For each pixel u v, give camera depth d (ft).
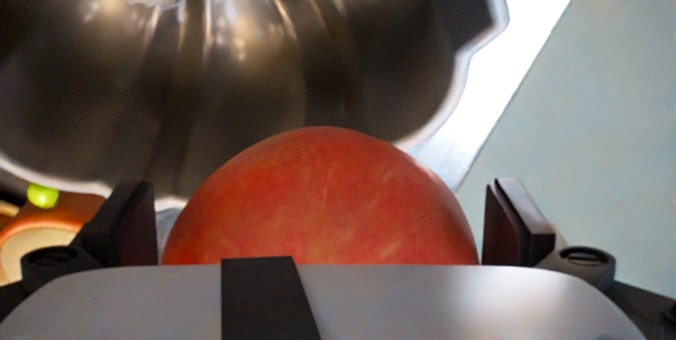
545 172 5.160
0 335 0.399
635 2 4.365
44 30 1.326
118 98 1.341
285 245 0.616
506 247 0.615
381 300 0.419
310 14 1.353
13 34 1.287
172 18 1.381
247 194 0.636
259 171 0.648
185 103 1.370
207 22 1.366
